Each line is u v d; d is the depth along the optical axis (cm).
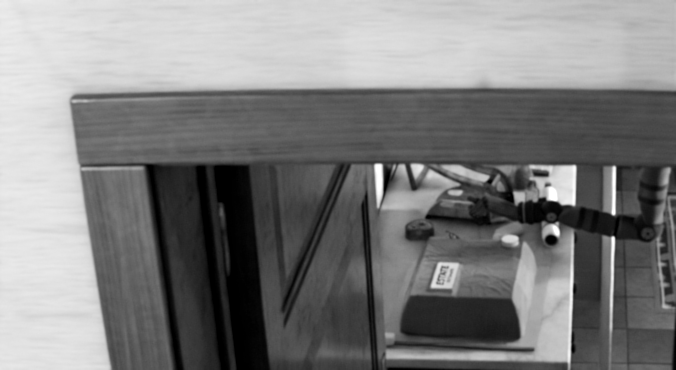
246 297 209.5
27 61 166.2
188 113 166.1
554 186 427.2
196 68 164.8
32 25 163.8
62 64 166.0
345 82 164.0
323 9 159.7
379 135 165.2
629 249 602.3
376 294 312.9
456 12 158.4
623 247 604.7
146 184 171.4
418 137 164.9
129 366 184.9
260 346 213.5
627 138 162.3
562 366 342.9
